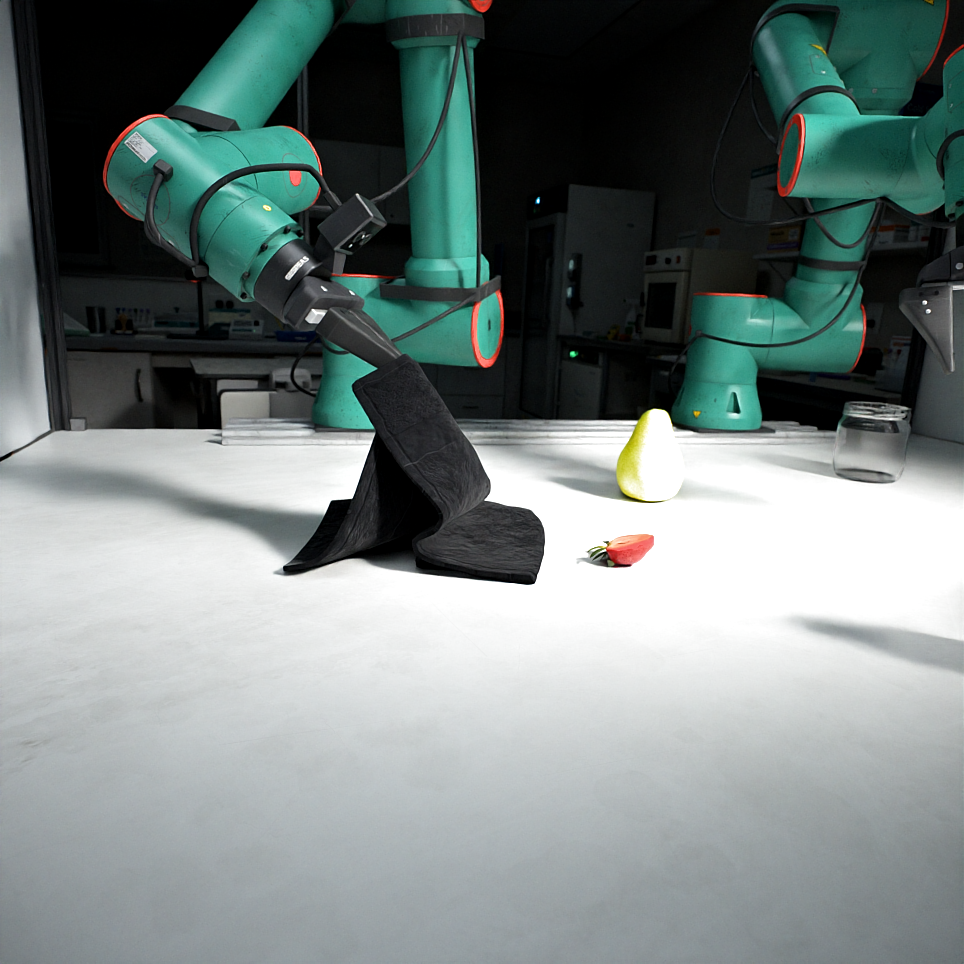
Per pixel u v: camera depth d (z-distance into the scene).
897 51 0.977
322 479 0.860
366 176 5.173
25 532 0.632
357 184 5.170
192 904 0.256
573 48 4.896
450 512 0.566
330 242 0.577
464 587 0.553
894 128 0.726
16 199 0.969
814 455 1.145
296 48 0.813
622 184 5.207
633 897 0.268
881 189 0.751
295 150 0.679
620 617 0.511
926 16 0.958
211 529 0.661
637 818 0.310
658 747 0.361
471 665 0.434
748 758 0.355
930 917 0.265
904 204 0.785
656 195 4.756
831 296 1.126
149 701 0.381
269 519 0.698
